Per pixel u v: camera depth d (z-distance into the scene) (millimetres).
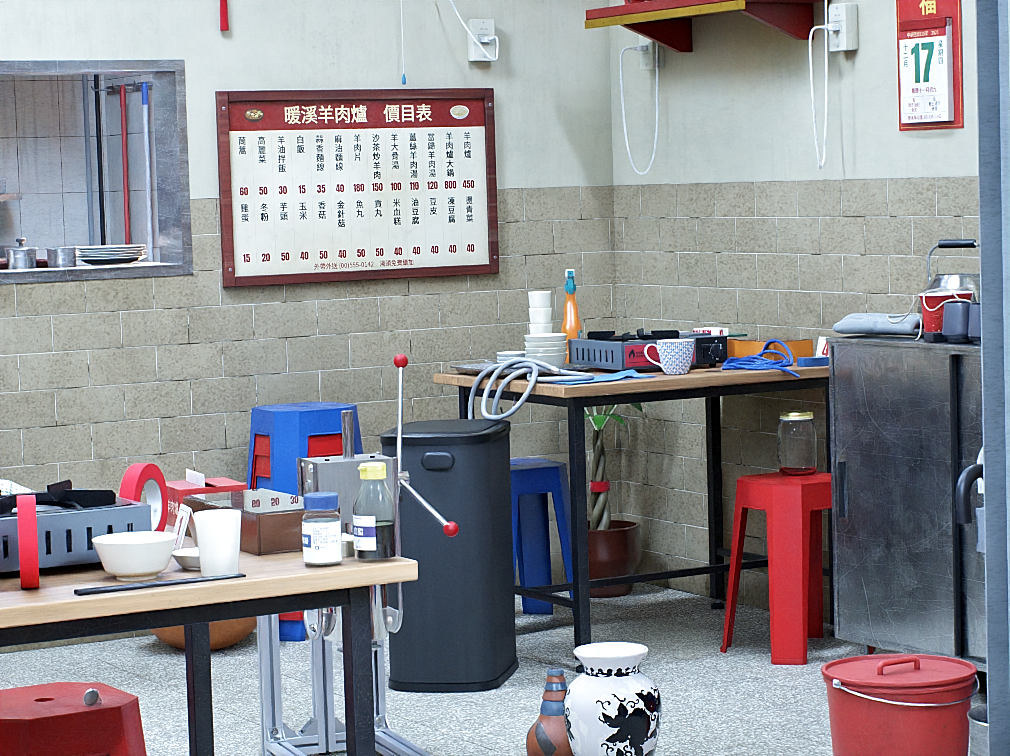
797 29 7090
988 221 3510
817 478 6768
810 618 7012
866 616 6346
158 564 3487
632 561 7789
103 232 11792
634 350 6848
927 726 4929
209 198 7404
